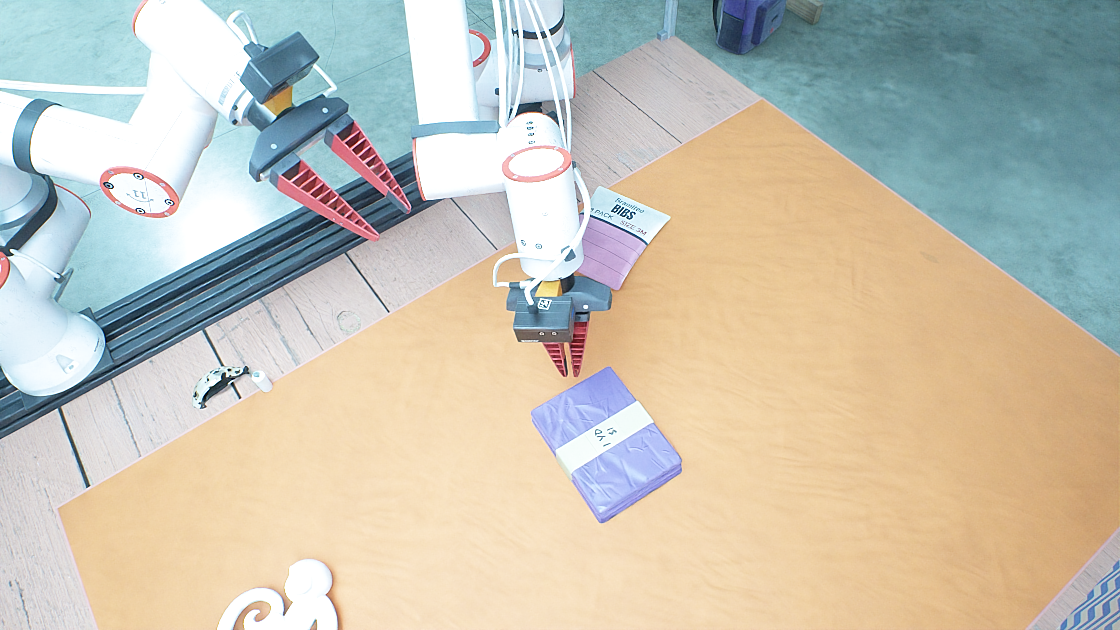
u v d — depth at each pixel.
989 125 2.642
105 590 0.998
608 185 1.402
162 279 1.255
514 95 1.270
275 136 0.760
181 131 0.792
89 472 1.099
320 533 1.035
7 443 1.131
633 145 1.462
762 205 1.359
